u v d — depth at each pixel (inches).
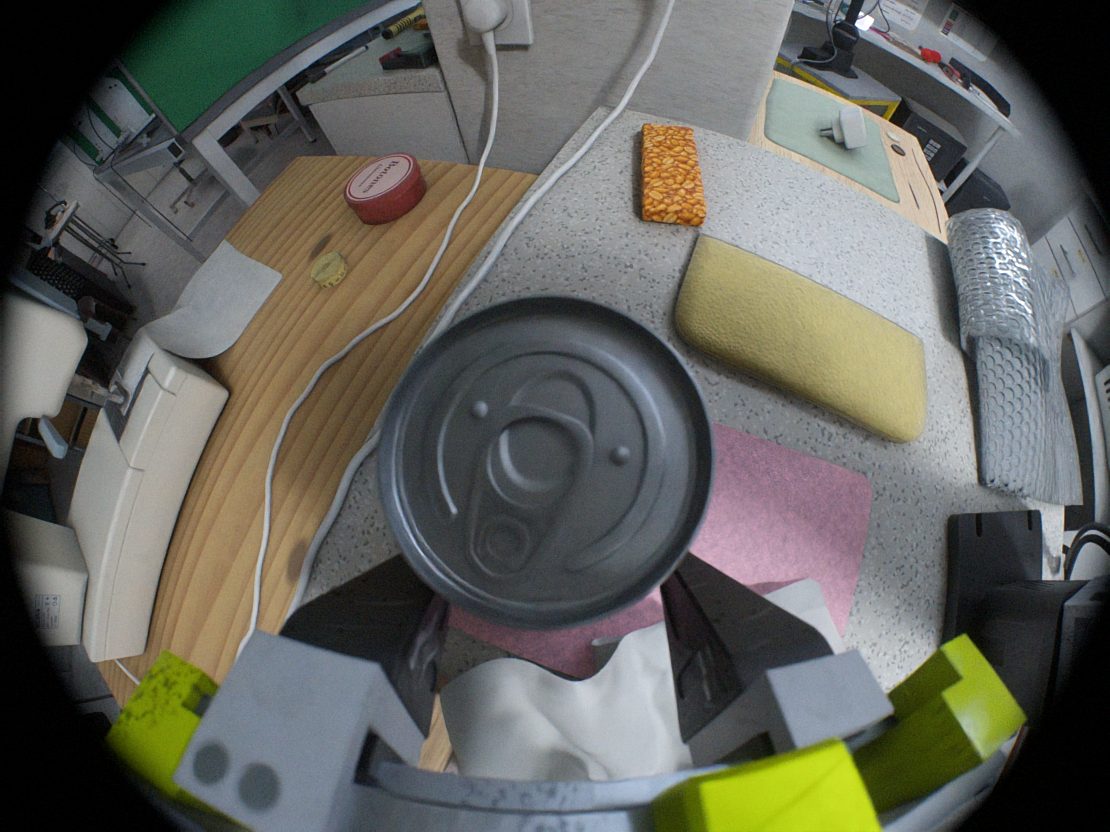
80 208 57.93
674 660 2.99
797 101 14.19
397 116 16.35
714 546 5.83
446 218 14.18
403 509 2.55
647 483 2.50
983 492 5.55
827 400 6.38
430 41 15.37
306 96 15.63
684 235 8.21
